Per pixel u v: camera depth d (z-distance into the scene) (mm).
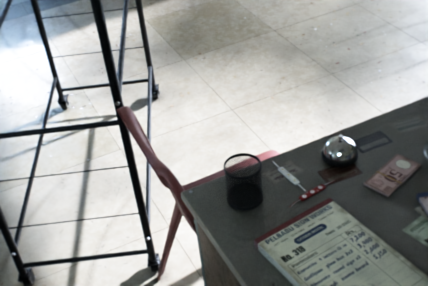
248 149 2933
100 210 2693
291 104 3189
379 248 1238
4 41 4015
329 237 1272
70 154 3022
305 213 1331
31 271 2361
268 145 2943
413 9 3874
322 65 3456
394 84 3249
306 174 1468
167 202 2696
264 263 1268
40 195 2804
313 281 1188
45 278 2419
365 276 1187
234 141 2990
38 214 2707
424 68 3343
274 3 4106
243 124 3090
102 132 3141
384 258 1217
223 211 1396
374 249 1237
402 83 3250
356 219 1305
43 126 2846
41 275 2432
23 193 2825
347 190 1414
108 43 1774
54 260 2303
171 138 3052
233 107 3213
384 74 3331
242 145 2960
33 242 2577
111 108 3303
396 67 3375
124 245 2519
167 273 2385
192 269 2390
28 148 3089
